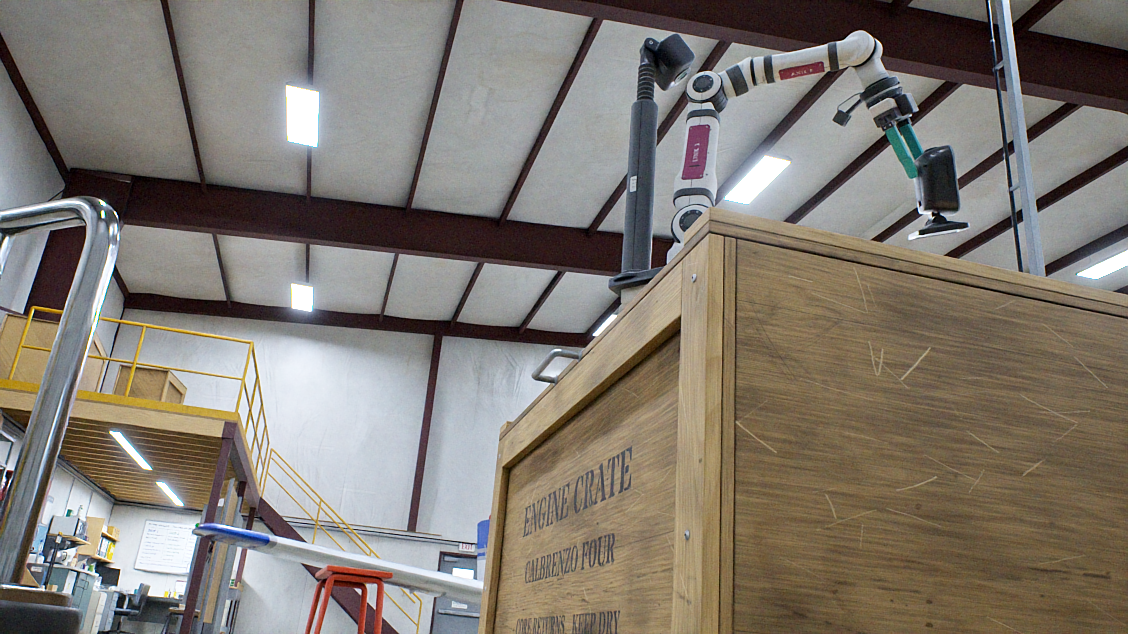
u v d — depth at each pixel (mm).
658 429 1019
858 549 844
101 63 10410
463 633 16742
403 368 18422
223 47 10119
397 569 8277
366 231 13604
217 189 13224
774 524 831
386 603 16519
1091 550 911
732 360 879
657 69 1744
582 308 18038
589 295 17330
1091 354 1000
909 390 920
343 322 18232
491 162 12537
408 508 17481
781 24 8950
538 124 11643
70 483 13056
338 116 11450
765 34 8718
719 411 856
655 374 1061
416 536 16997
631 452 1096
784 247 944
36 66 10504
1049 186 12685
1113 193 12526
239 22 9703
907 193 13383
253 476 13564
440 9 9524
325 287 17031
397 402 18143
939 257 991
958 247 14595
